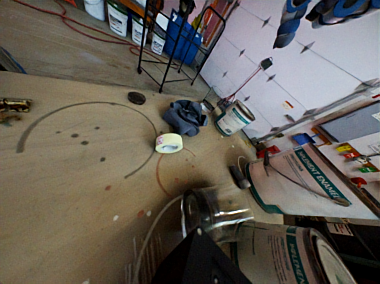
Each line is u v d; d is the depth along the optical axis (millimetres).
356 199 158
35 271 79
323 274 99
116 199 127
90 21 1553
